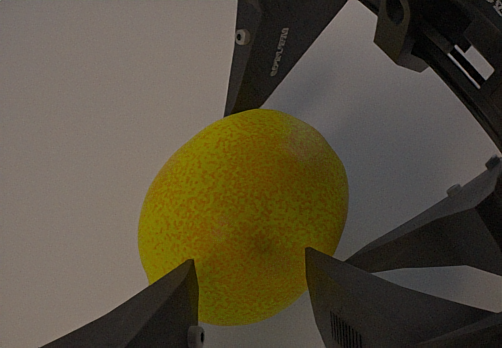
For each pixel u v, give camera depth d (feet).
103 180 0.605
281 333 0.481
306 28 0.439
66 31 0.814
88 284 0.517
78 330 0.165
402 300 0.170
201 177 0.351
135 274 0.527
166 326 0.208
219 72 0.709
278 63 0.458
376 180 0.590
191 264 0.292
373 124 0.642
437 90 0.682
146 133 0.647
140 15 0.816
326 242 0.361
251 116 0.404
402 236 0.300
